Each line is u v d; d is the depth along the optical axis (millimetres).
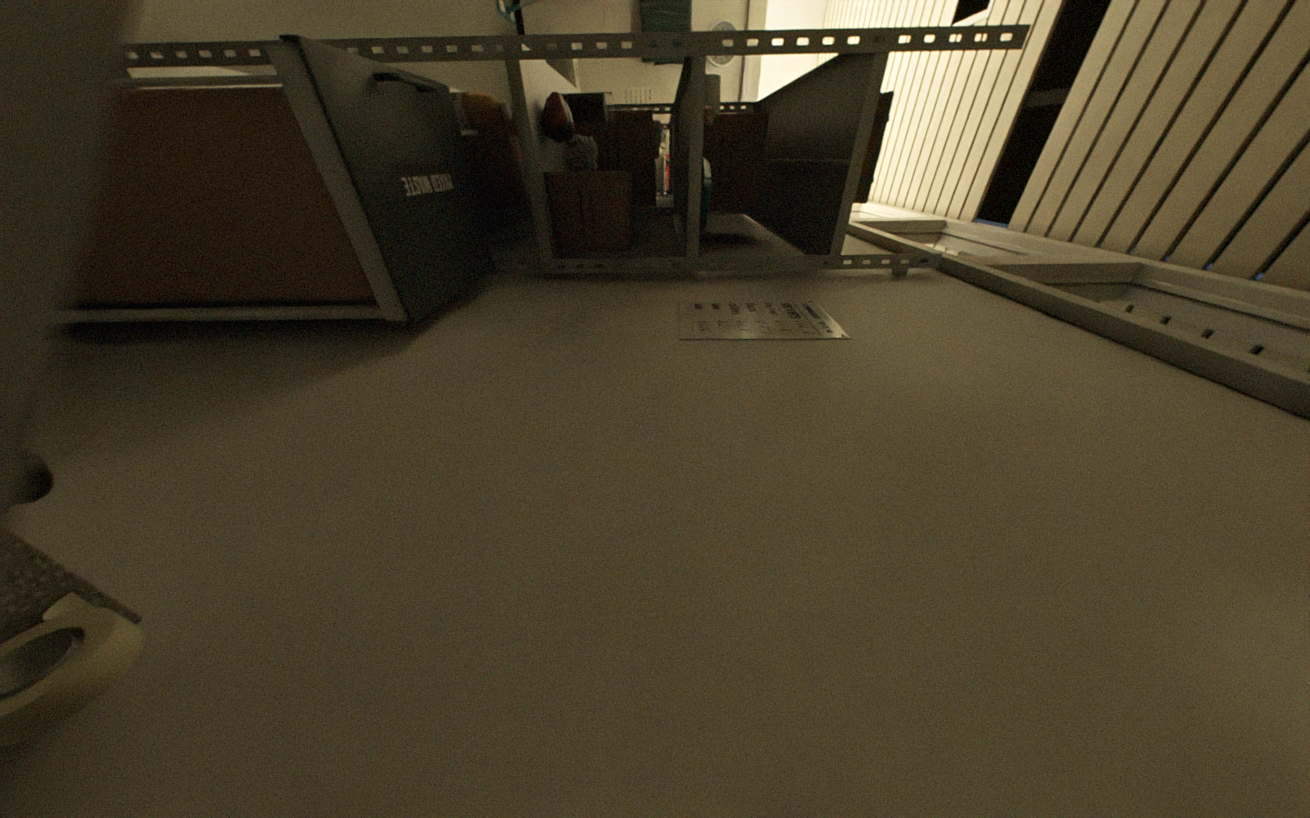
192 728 220
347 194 541
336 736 216
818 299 854
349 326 757
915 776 198
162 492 379
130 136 520
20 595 195
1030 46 1446
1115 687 230
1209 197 989
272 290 636
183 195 561
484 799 193
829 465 397
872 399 503
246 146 527
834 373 564
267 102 498
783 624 263
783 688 232
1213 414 463
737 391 525
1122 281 1084
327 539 329
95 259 613
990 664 241
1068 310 714
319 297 645
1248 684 230
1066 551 308
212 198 563
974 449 415
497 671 242
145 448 439
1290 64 851
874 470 390
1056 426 448
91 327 774
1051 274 1087
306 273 623
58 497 375
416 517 348
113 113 504
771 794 193
